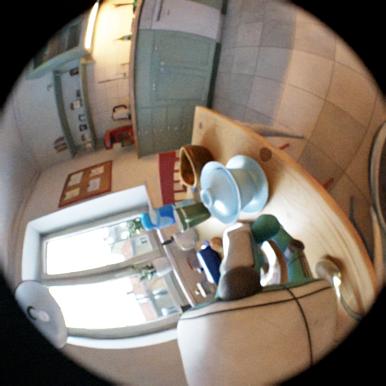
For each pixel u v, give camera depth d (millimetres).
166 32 484
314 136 509
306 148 588
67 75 516
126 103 1243
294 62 363
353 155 302
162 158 405
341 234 80
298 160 668
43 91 398
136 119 1021
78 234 876
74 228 871
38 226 599
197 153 276
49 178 934
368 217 234
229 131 228
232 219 182
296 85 457
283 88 549
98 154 1330
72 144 1112
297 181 135
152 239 982
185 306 521
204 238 512
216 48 764
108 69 795
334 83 226
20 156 488
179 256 694
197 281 600
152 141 1273
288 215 159
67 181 939
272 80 584
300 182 131
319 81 306
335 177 446
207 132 296
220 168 189
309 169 608
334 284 70
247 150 204
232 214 182
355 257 53
